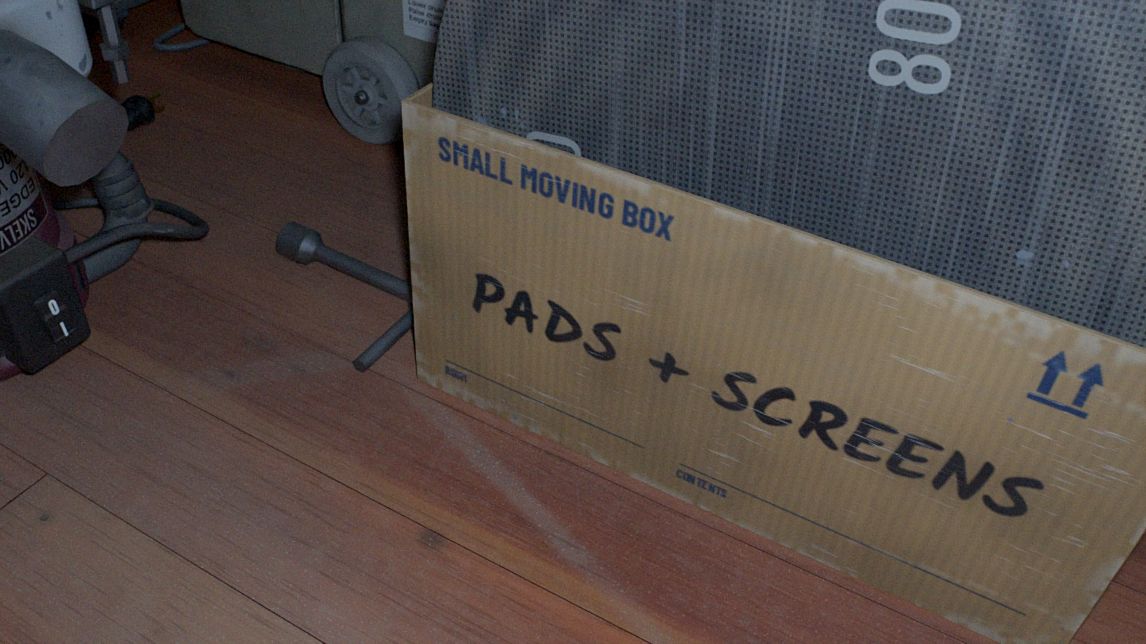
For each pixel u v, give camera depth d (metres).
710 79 0.454
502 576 0.549
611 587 0.547
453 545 0.564
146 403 0.637
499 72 0.513
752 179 0.471
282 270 0.757
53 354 0.608
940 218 0.433
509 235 0.551
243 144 0.903
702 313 0.511
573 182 0.507
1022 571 0.496
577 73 0.489
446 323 0.621
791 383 0.506
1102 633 0.539
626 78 0.477
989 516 0.488
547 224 0.532
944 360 0.453
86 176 0.485
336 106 0.903
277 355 0.681
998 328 0.430
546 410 0.618
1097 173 0.389
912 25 0.396
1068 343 0.417
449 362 0.641
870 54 0.411
